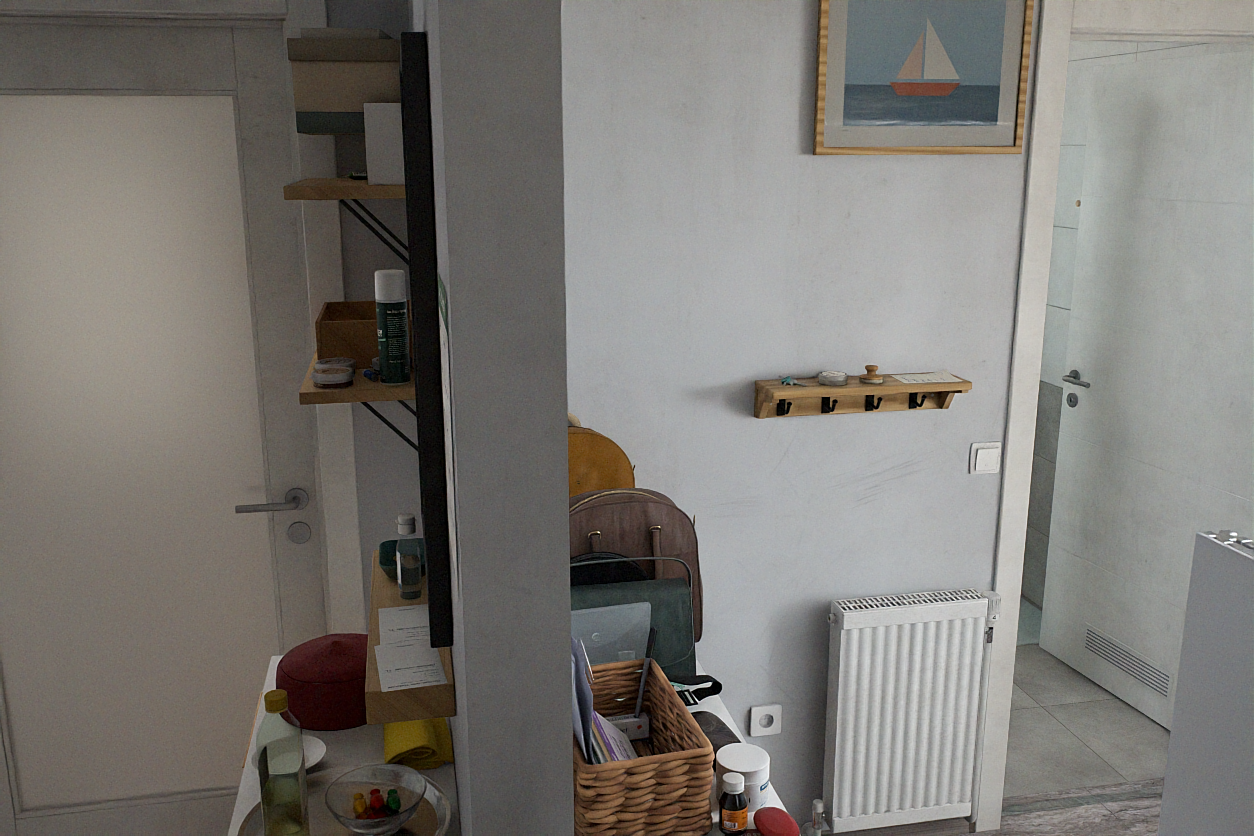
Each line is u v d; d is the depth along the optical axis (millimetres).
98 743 2532
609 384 2470
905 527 2704
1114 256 3518
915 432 2649
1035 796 3111
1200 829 1333
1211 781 1310
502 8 891
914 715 2715
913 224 2524
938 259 2556
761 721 2751
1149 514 3456
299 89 1872
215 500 2455
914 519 2704
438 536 1313
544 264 946
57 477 2377
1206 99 3128
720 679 2702
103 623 2470
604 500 2083
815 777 2823
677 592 1970
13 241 2251
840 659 2638
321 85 1876
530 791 1062
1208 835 1320
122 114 2236
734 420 2550
